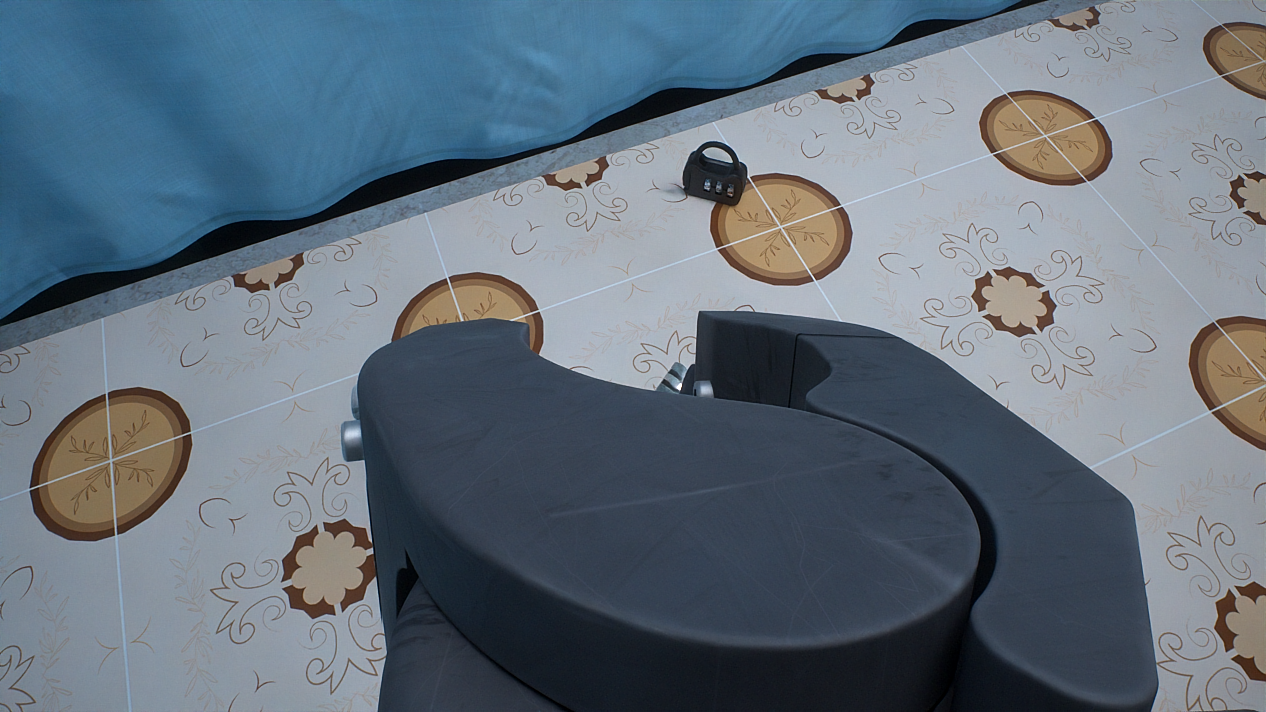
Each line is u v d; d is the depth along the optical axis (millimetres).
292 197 542
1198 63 624
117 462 466
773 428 81
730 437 78
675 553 58
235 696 398
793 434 79
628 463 73
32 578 430
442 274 531
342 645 410
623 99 601
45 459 467
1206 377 479
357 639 412
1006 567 57
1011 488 69
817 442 77
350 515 446
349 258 540
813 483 69
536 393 89
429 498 66
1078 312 505
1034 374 483
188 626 416
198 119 470
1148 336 495
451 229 550
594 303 516
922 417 84
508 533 61
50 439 474
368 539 439
